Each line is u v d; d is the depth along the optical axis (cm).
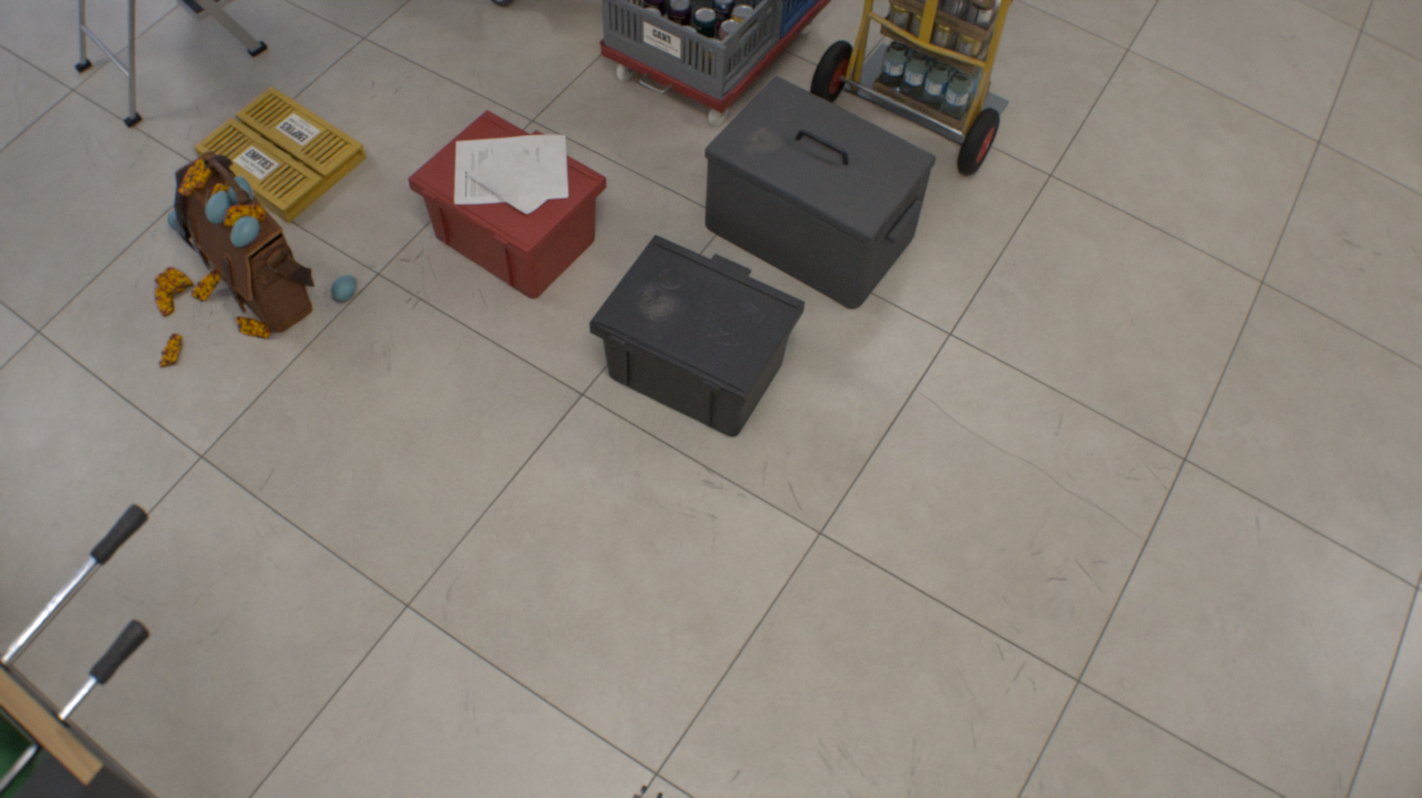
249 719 250.2
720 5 337.0
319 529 275.5
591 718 252.7
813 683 257.7
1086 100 357.1
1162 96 359.4
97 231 323.7
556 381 298.8
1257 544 276.4
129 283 313.7
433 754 247.5
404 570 270.5
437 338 305.3
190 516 276.4
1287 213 334.5
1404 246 329.1
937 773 246.8
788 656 261.0
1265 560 274.0
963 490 283.9
